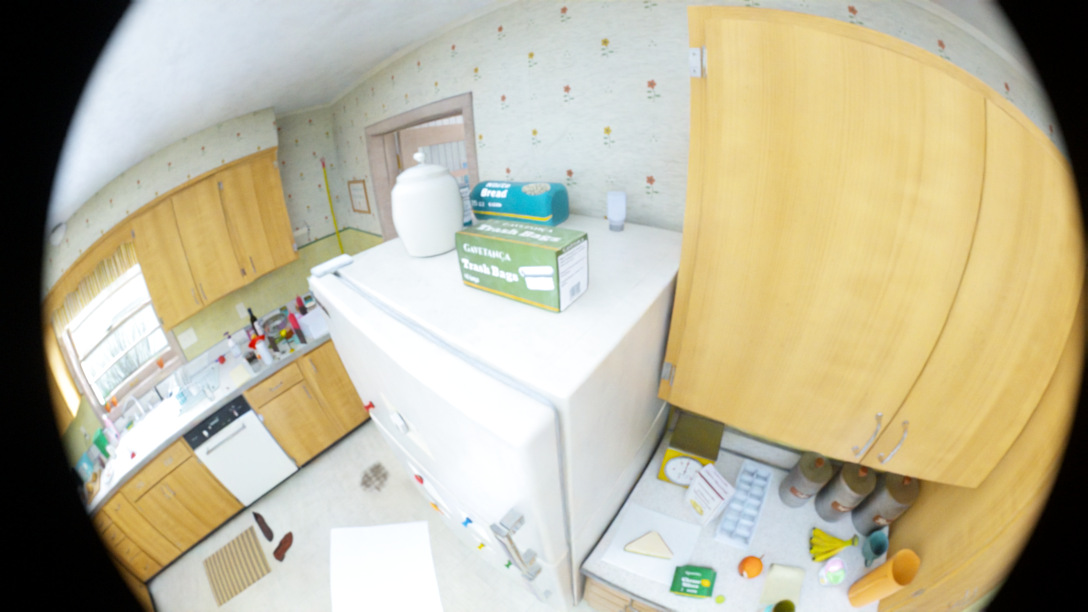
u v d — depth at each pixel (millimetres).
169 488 629
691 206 491
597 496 589
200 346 1290
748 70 329
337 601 942
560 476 393
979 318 204
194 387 1043
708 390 591
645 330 516
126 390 624
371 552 1299
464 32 915
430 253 707
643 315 486
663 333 633
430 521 1564
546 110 902
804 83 291
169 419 925
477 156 1144
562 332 442
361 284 607
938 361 278
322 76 1111
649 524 811
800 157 343
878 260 320
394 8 669
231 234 1249
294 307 1967
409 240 682
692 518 808
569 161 941
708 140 412
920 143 213
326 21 575
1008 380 148
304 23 518
